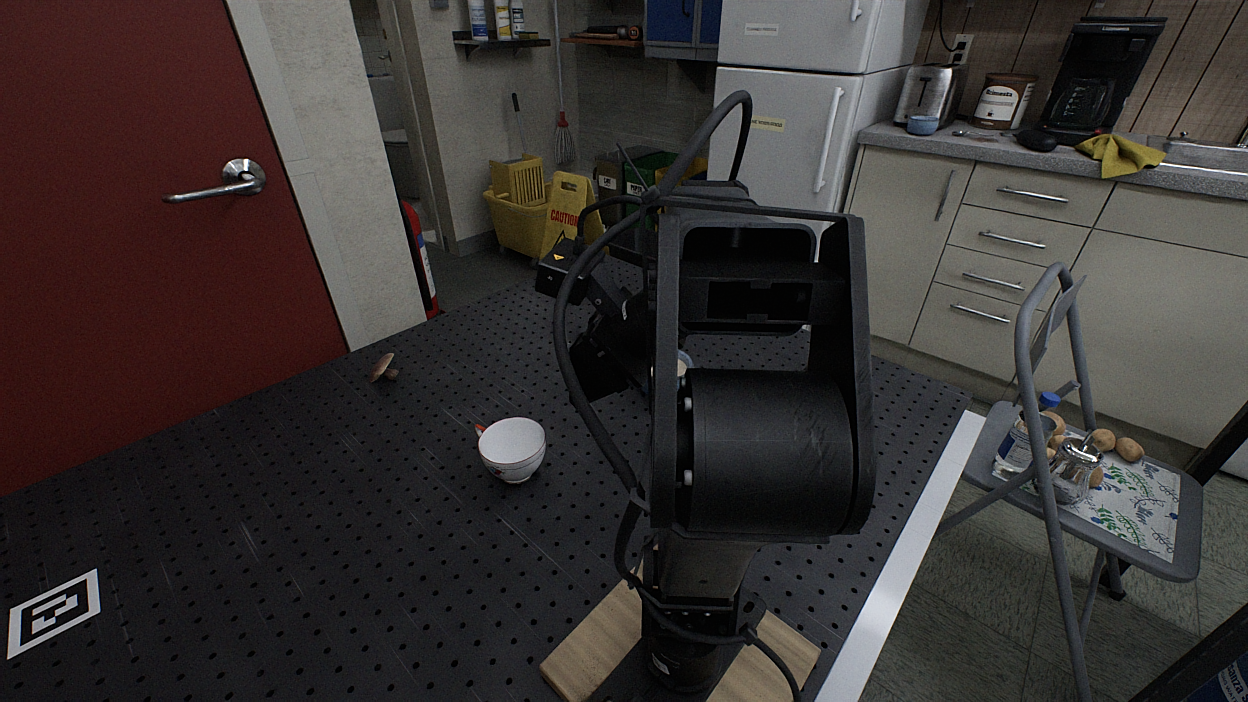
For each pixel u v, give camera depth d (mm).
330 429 759
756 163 2009
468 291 2698
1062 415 1809
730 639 411
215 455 714
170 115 816
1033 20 1799
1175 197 1364
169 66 795
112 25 736
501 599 542
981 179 1627
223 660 490
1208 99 1615
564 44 3089
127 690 468
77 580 557
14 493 656
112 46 744
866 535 611
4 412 796
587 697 449
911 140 1674
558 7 2967
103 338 852
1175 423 1561
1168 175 1329
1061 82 1640
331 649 499
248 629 515
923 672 1156
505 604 538
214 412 789
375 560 580
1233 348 1411
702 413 182
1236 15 1516
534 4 2845
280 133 931
